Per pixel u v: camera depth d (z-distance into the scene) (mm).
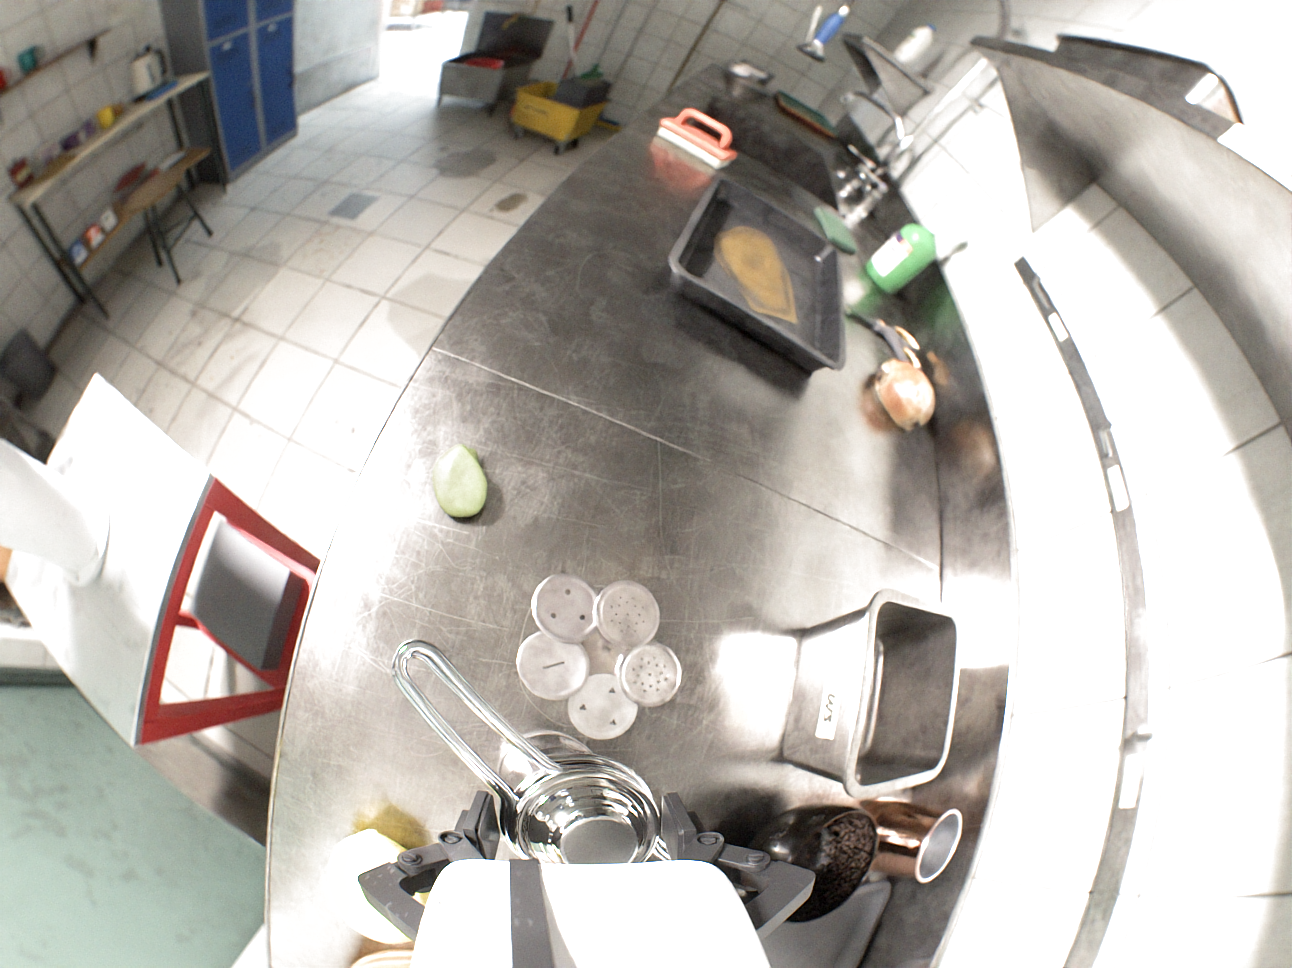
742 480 408
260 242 1085
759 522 399
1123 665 190
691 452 397
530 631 295
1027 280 422
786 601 381
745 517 395
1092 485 296
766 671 349
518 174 1725
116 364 640
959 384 550
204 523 284
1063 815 168
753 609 366
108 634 150
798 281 574
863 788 233
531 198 1682
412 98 1759
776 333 462
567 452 353
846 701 277
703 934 68
